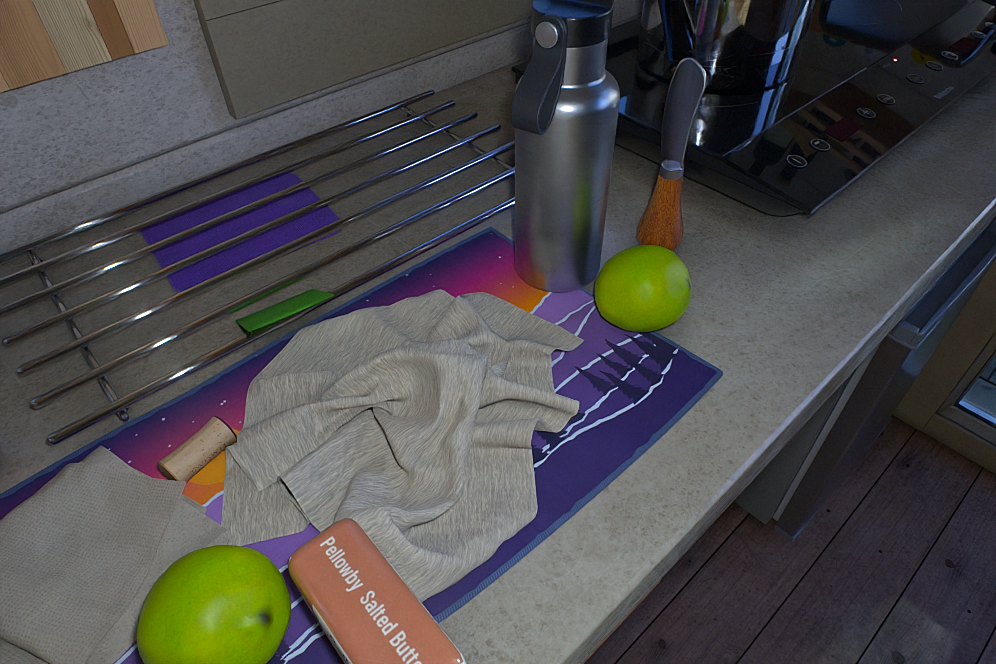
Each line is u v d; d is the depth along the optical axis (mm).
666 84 665
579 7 397
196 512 386
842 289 529
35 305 532
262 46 619
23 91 523
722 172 571
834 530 1339
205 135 646
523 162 460
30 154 550
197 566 298
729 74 636
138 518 380
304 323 511
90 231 606
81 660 315
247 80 626
